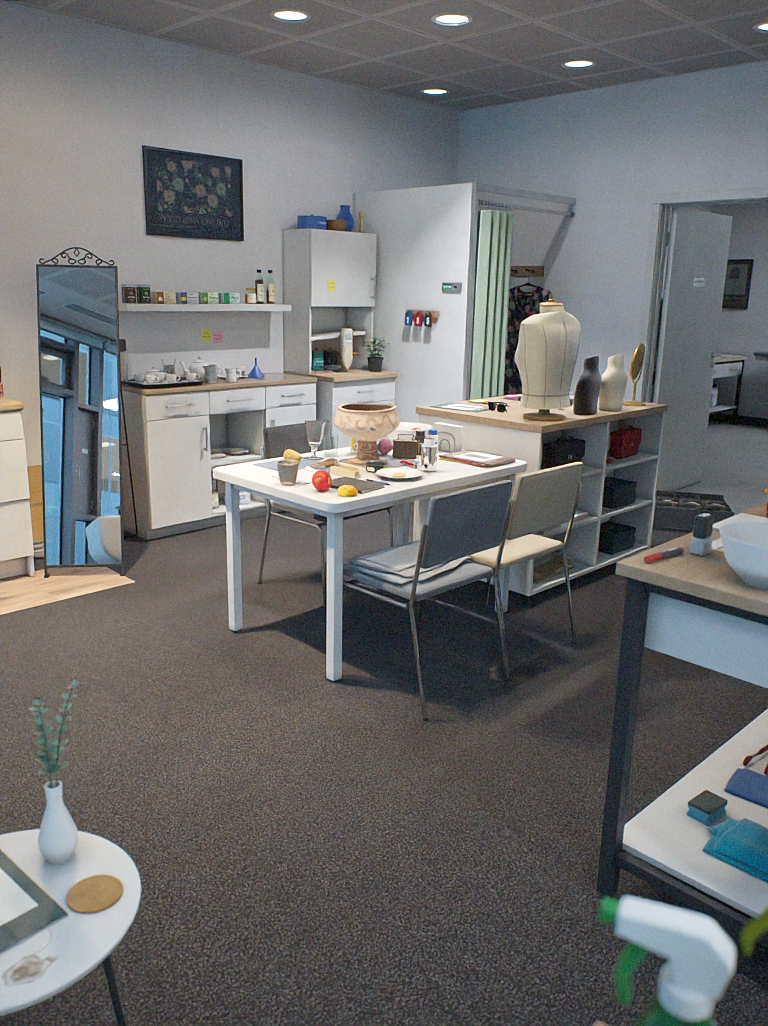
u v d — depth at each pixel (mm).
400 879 2206
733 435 9298
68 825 1542
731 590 1760
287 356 5939
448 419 4253
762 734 2657
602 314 6133
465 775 2684
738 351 10023
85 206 4789
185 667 3395
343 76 5695
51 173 4624
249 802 2520
